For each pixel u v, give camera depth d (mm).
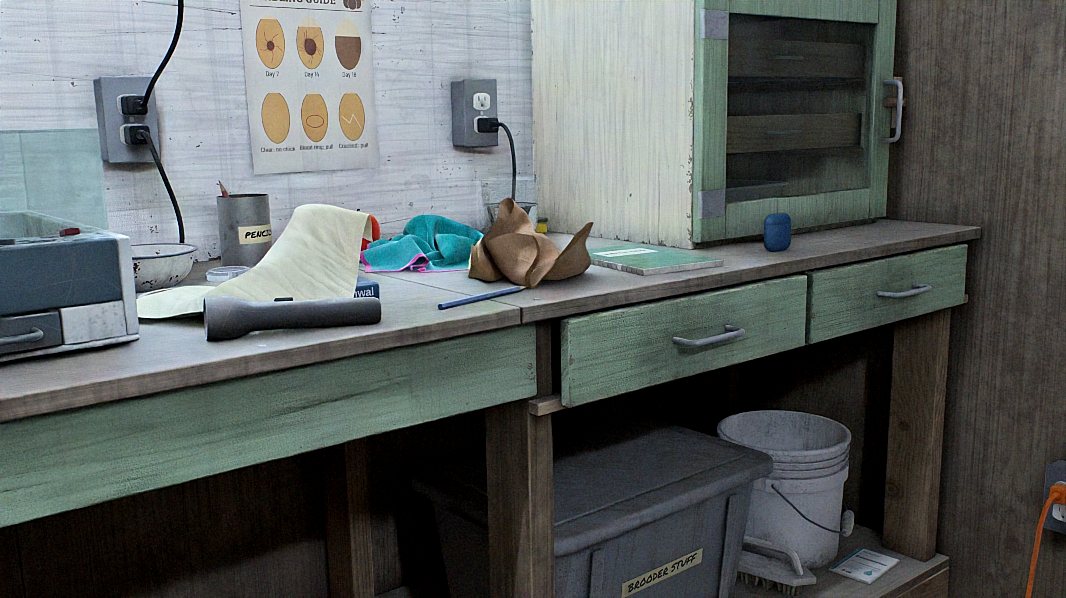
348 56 1547
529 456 1152
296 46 1491
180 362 857
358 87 1566
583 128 1630
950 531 1837
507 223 1201
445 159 1691
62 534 1388
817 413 2038
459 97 1658
